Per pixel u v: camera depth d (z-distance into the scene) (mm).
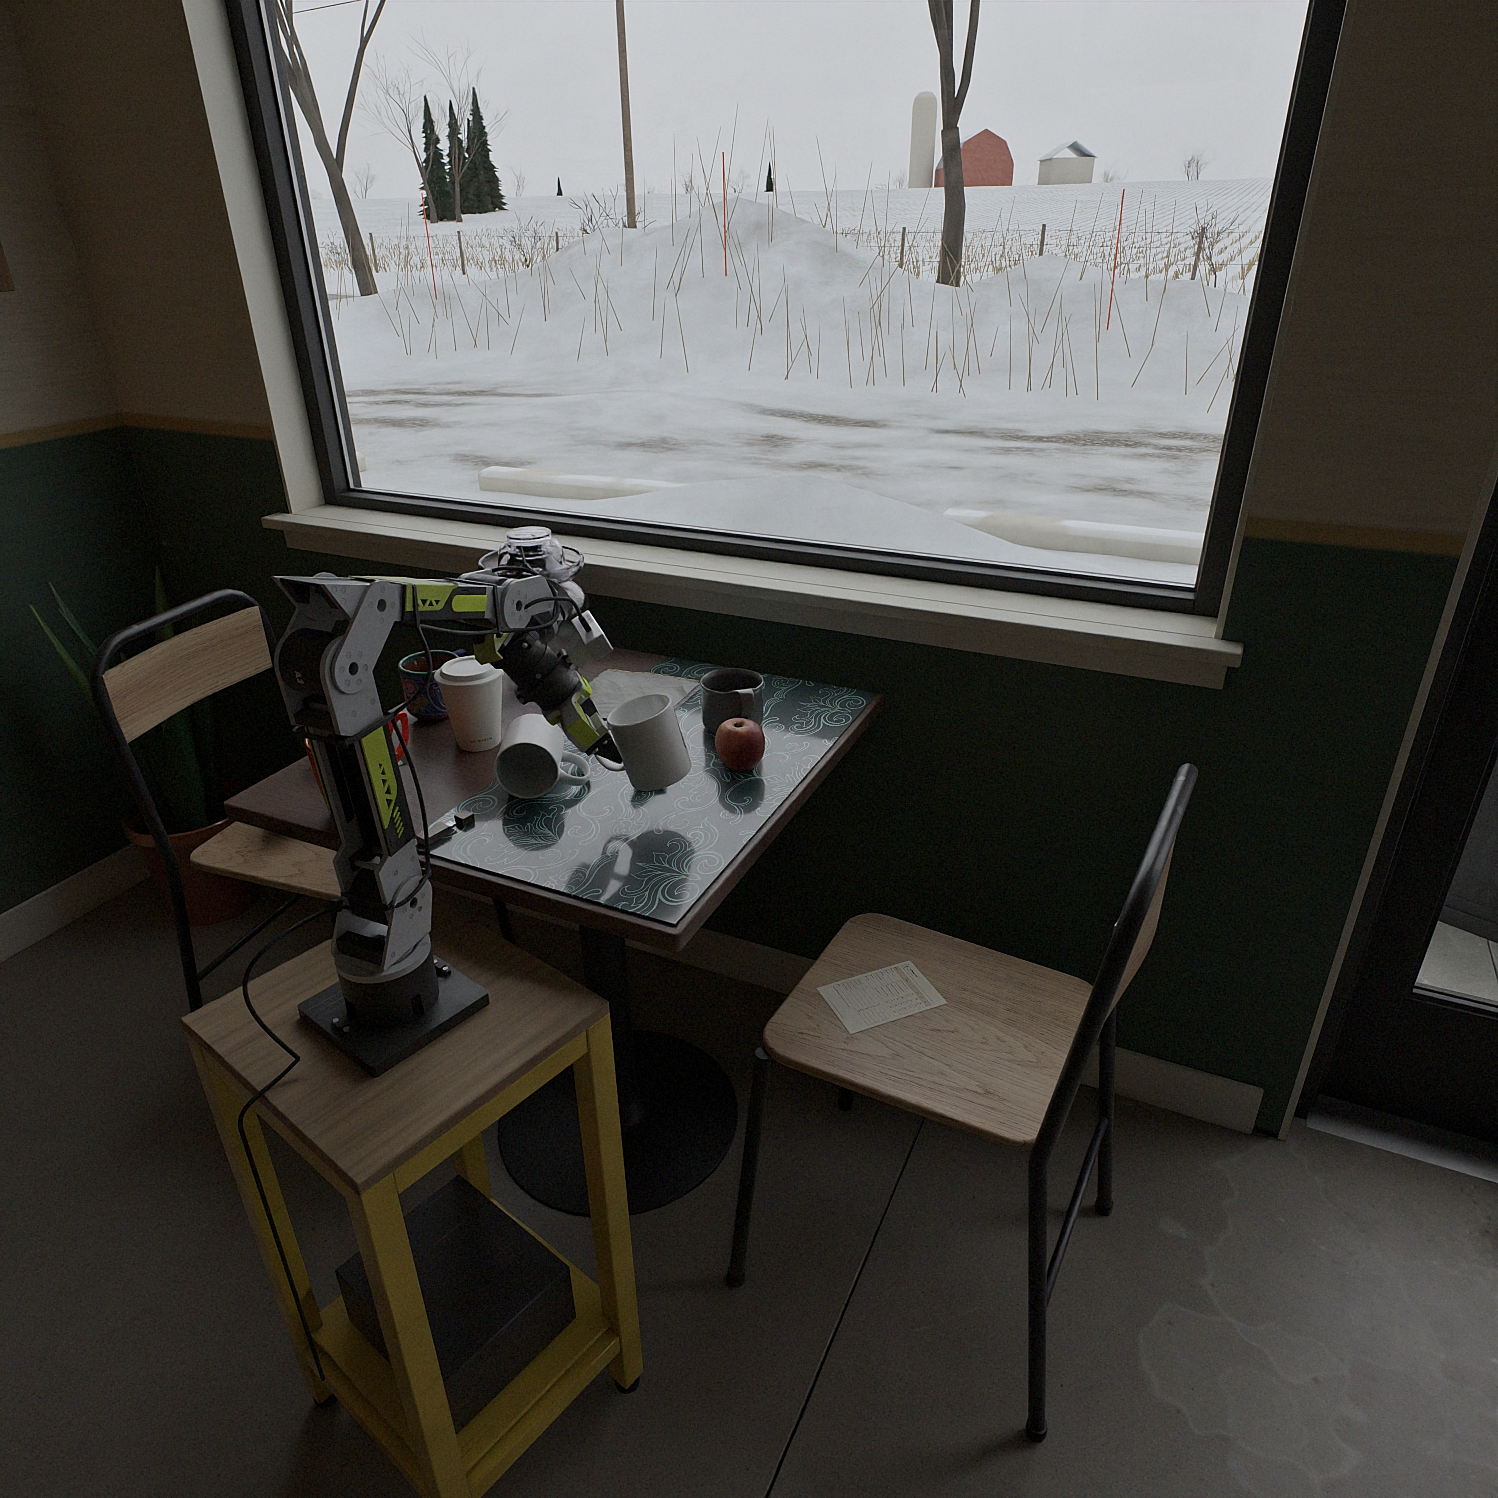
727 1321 1489
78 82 1923
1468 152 1136
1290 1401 1379
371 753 947
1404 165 1164
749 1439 1345
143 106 1882
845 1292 1527
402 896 1023
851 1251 1587
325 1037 1060
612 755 1230
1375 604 1362
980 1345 1453
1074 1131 1788
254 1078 1014
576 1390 1287
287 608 2289
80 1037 2026
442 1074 1015
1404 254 1197
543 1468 1317
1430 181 1160
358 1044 1032
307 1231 1631
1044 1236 1204
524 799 1341
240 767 2620
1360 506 1322
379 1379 1270
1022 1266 1561
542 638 1208
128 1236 1627
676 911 1121
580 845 1241
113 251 2064
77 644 2119
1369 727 1428
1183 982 1720
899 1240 1603
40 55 1935
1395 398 1258
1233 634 1454
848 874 1927
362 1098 989
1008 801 1718
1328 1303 1502
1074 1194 1430
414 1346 1022
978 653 1631
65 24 1880
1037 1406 1312
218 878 2293
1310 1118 1802
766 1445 1338
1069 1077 1090
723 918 2114
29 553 2138
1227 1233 1606
